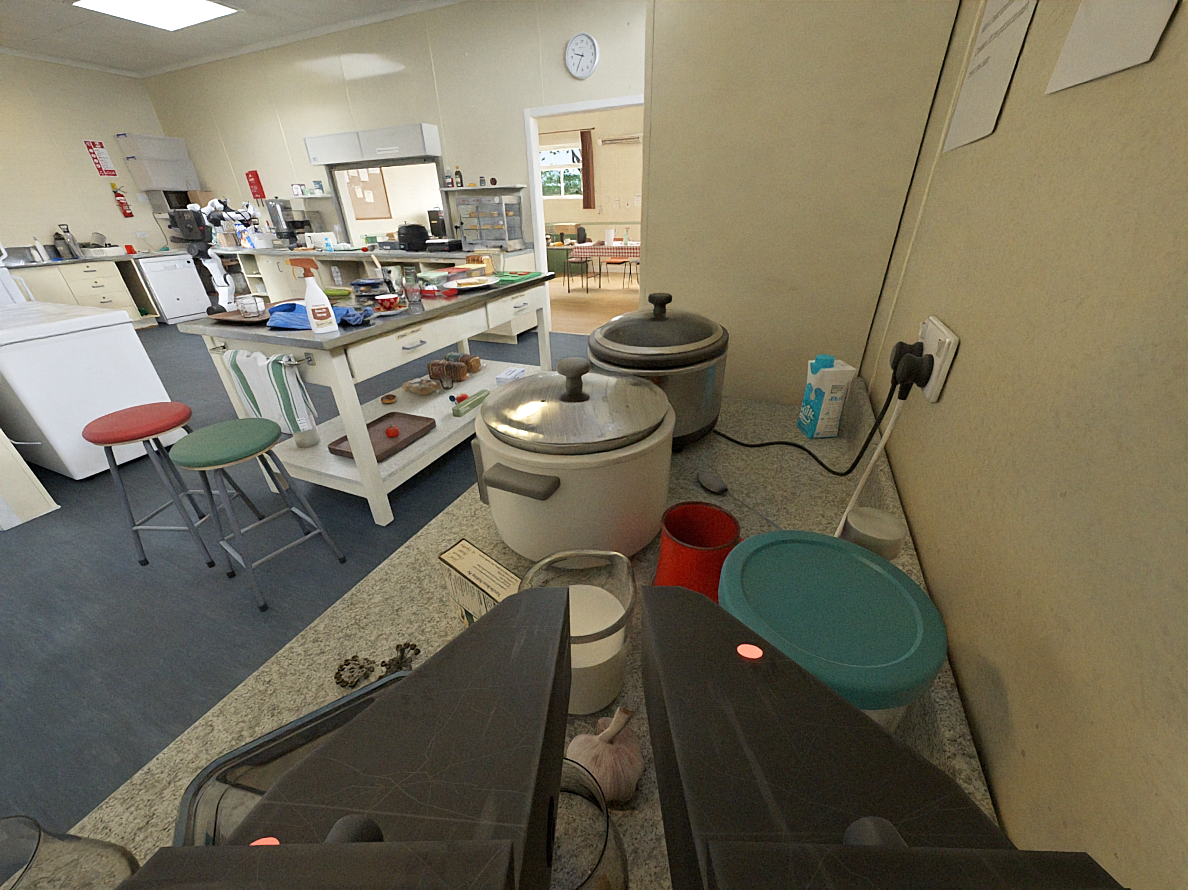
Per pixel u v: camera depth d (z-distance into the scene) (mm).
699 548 419
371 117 4854
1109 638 215
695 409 745
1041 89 384
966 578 360
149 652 1507
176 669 1448
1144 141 252
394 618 491
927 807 52
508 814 52
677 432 748
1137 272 239
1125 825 190
